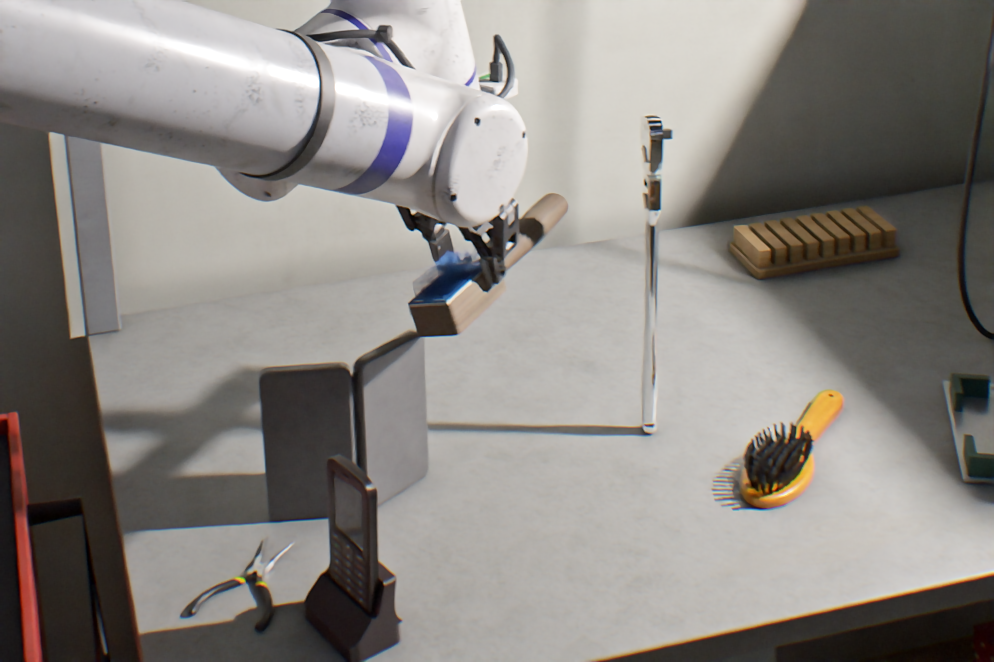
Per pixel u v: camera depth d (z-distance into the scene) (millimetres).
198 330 1940
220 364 1866
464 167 1200
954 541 1530
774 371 1815
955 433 1683
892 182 2255
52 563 2092
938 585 1475
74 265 1980
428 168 1185
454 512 1595
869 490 1607
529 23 2042
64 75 947
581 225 2147
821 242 2031
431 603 1471
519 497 1614
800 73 2166
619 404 1763
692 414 1741
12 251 1955
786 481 1596
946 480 1618
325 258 2065
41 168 1934
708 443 1690
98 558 2107
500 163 1229
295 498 1583
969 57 2228
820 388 1780
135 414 1775
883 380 1791
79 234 1895
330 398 1552
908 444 1678
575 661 1396
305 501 1585
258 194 1317
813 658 2475
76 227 1892
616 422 1732
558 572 1506
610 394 1782
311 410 1554
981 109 1780
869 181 2245
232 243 2026
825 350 1853
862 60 2185
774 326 1907
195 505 1619
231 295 2046
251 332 1931
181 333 1934
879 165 2241
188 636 1441
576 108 2094
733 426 1718
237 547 1555
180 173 1981
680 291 1991
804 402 1756
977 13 2210
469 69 1424
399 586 1495
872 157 2235
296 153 1098
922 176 2265
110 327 1939
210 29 1038
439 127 1187
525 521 1578
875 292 1974
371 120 1135
